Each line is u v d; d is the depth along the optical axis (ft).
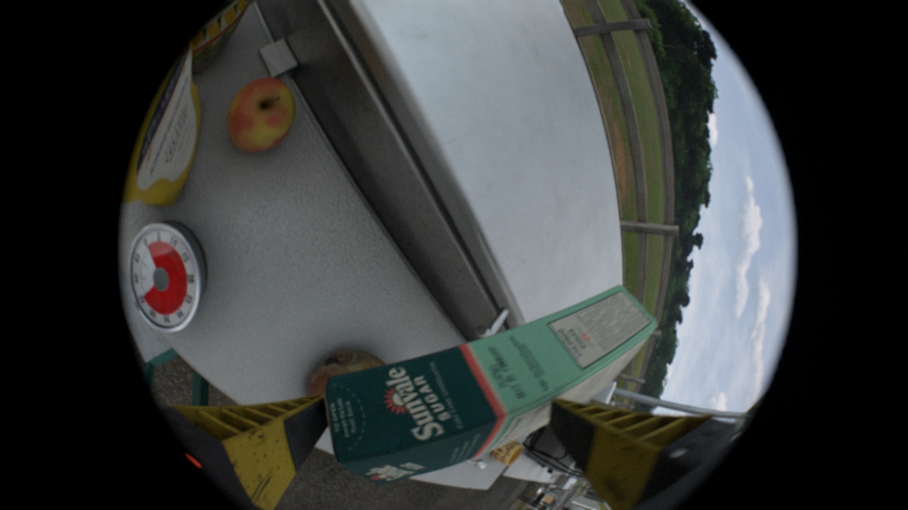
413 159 0.645
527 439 2.572
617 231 1.812
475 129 0.640
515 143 0.763
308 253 0.744
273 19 0.474
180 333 0.436
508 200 0.765
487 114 0.664
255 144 0.480
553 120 0.929
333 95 0.617
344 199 0.808
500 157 0.720
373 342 0.939
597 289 1.555
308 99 0.704
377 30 0.412
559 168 0.985
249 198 0.591
